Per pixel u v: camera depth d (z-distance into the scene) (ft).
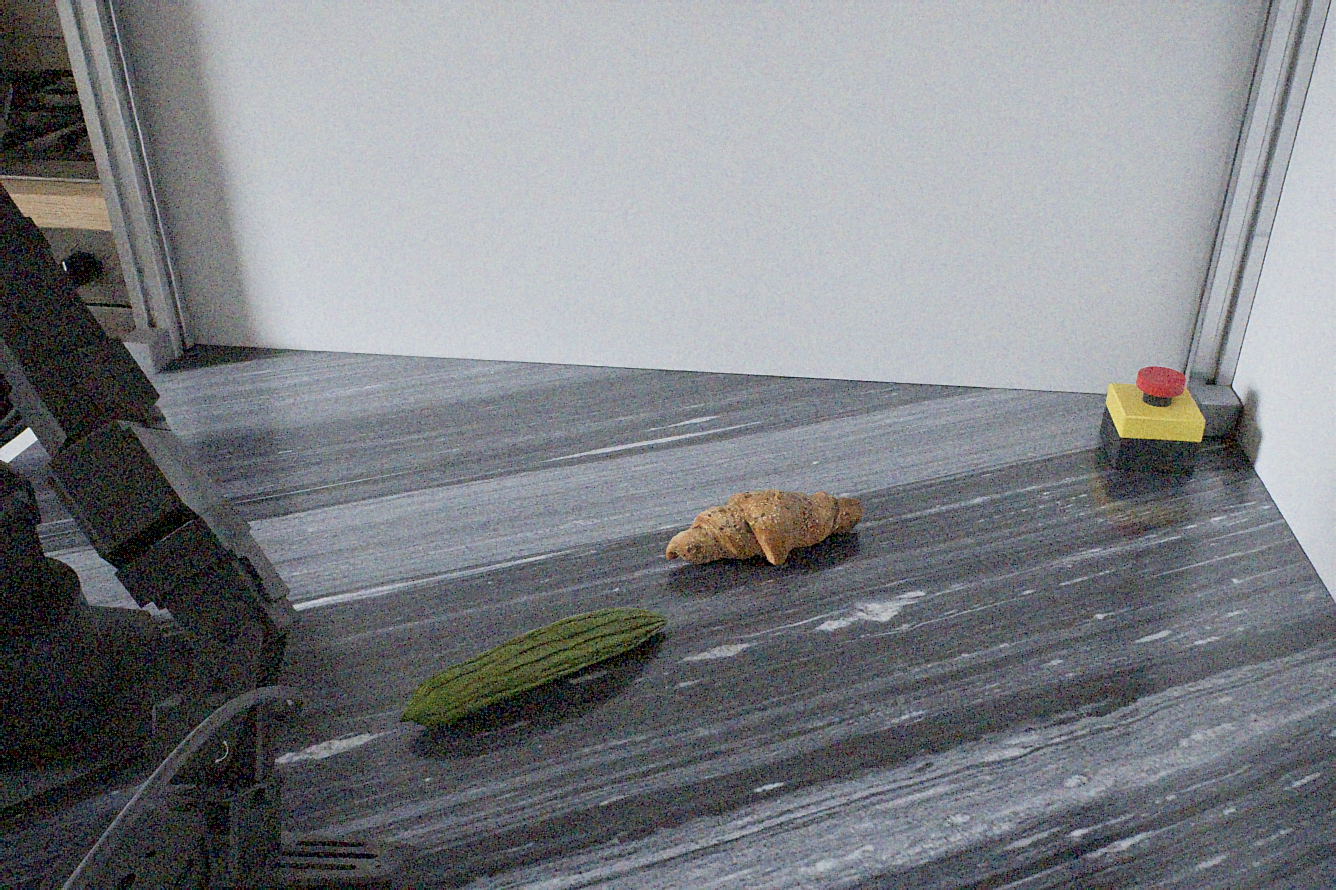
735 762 2.329
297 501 3.214
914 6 3.285
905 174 3.518
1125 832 2.166
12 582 2.340
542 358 3.995
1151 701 2.482
